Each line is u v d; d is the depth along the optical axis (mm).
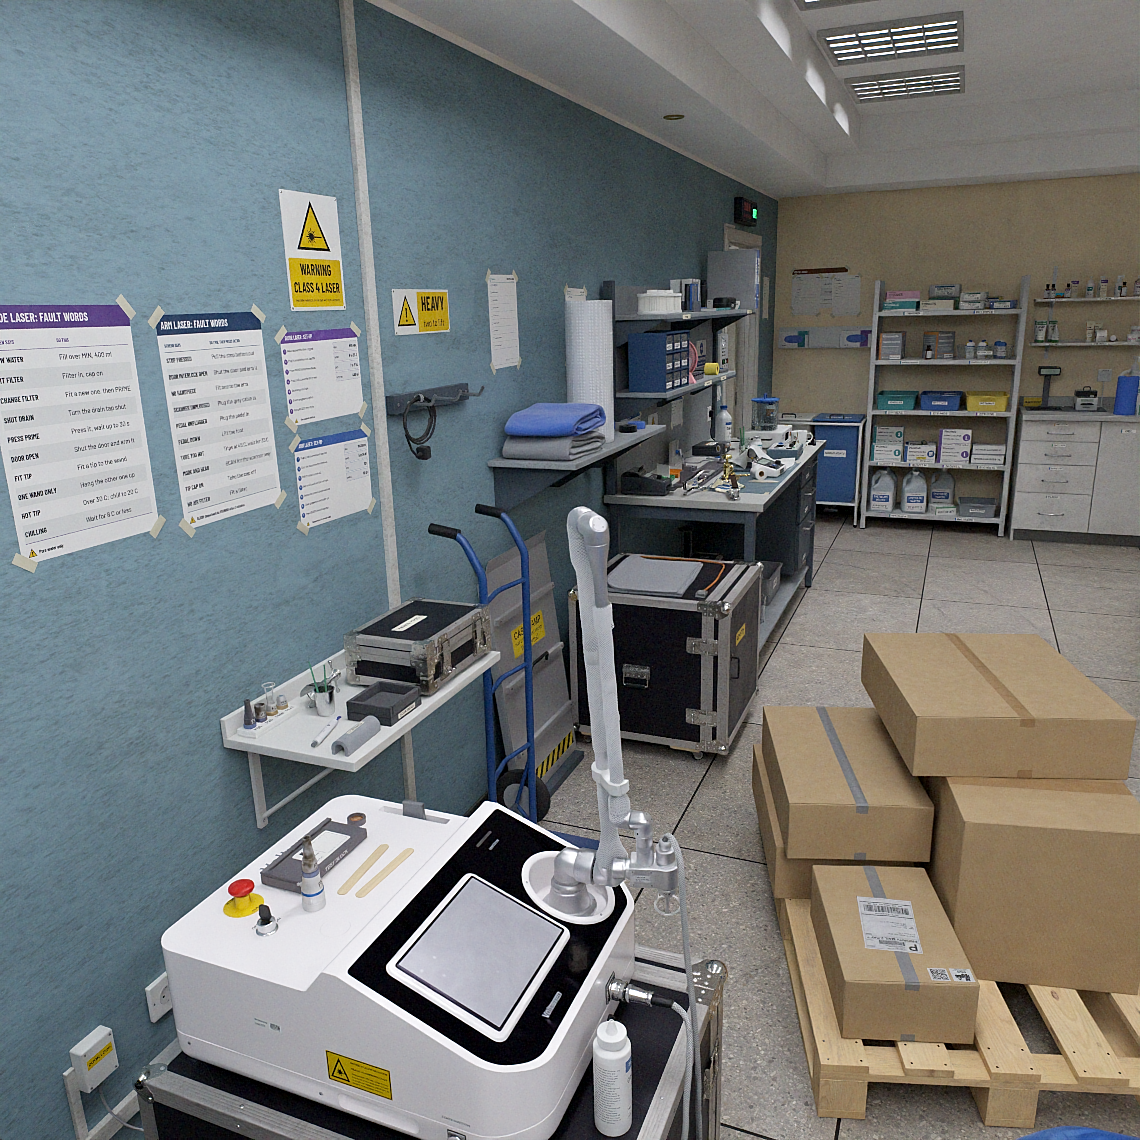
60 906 1687
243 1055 1369
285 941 1383
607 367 3329
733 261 5217
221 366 1943
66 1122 1738
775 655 4656
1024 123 5859
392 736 2033
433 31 2567
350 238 2311
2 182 1476
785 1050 2206
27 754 1600
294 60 2073
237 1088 1409
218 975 1342
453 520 2907
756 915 2693
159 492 1820
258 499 2079
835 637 4880
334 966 1265
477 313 2940
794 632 4970
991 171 6199
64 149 1571
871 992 2006
